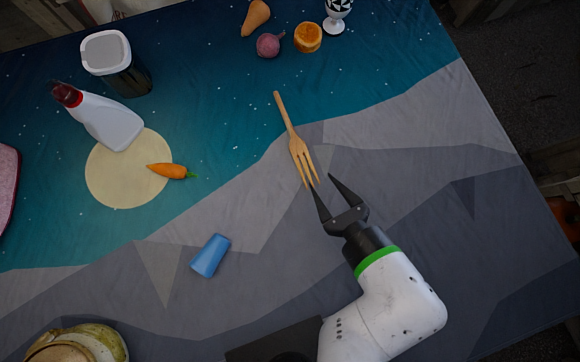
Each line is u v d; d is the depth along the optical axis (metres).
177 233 0.742
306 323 0.669
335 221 0.592
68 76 0.849
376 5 0.923
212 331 0.687
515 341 0.689
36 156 0.788
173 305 0.700
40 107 0.823
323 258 0.731
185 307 0.699
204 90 0.842
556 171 1.520
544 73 1.737
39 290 0.705
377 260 0.487
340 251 0.735
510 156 0.803
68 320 0.689
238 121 0.820
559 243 0.746
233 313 0.697
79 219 0.748
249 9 0.853
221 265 0.724
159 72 0.855
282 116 0.814
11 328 0.684
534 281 0.723
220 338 0.683
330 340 0.440
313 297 0.708
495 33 1.803
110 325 0.688
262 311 0.699
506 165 0.796
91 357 0.554
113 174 0.778
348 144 0.806
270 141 0.806
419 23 0.908
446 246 0.741
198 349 0.677
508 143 0.812
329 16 0.899
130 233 0.740
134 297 0.703
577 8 1.857
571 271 0.730
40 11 1.077
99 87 0.841
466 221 0.758
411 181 0.782
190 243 0.736
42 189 0.766
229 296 0.706
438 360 0.677
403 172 0.788
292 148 0.788
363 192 0.773
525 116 1.666
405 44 0.889
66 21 1.082
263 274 0.720
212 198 0.765
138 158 0.790
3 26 1.437
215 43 0.882
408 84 0.855
